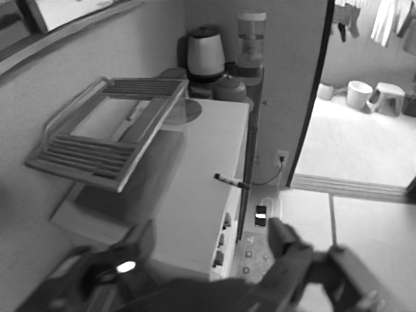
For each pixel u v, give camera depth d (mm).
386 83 1901
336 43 1976
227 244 596
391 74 1961
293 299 82
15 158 297
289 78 950
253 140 668
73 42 376
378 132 1734
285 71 934
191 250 309
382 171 1420
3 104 266
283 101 1035
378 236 1078
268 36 853
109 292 332
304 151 1644
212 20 869
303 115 1052
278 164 1303
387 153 1542
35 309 60
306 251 99
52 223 356
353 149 1612
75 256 97
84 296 92
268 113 1103
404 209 1168
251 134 656
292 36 824
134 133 282
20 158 307
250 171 761
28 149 321
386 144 1617
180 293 78
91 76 444
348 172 1453
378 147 1601
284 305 64
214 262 535
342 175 1441
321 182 1410
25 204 320
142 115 311
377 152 1562
